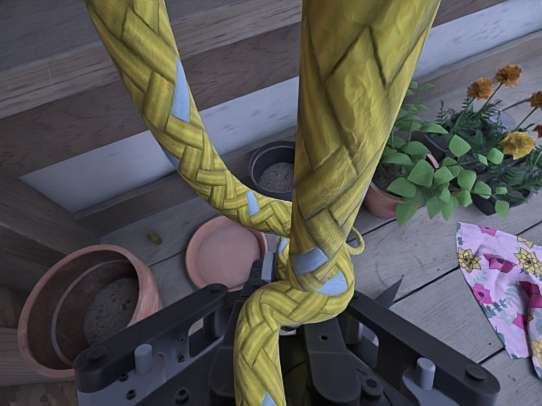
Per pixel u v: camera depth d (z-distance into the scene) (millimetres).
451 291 427
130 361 87
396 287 413
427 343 93
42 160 350
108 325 384
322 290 55
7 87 126
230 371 71
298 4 153
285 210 66
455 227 479
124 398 79
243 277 454
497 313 405
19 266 468
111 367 82
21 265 468
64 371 293
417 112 623
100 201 483
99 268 398
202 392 74
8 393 426
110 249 361
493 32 582
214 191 59
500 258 427
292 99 488
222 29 147
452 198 383
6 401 419
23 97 132
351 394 65
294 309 55
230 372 70
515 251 450
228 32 149
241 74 375
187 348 105
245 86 393
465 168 461
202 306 110
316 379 69
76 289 388
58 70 130
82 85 139
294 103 498
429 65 577
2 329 361
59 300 373
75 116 325
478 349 386
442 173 333
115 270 410
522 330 392
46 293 353
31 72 126
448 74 587
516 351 380
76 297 390
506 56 629
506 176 437
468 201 314
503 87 645
